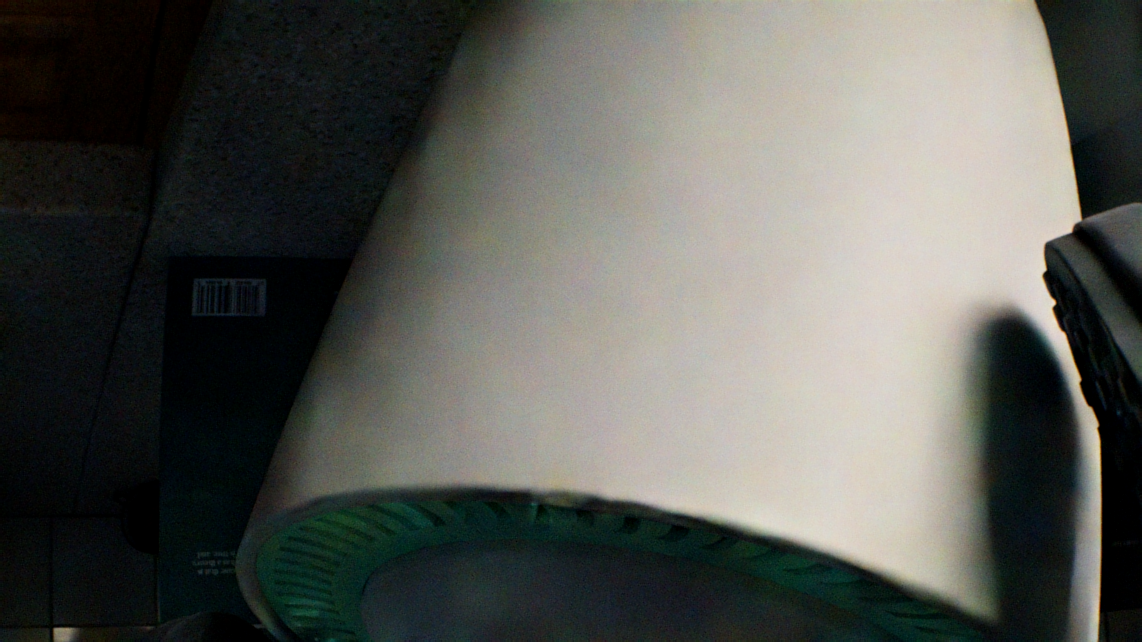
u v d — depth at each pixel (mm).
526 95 90
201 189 361
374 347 85
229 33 263
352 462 79
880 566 66
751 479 67
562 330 74
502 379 74
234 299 425
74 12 396
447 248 85
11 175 345
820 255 74
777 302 72
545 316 75
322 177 367
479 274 81
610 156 80
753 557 77
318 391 91
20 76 384
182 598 404
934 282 75
